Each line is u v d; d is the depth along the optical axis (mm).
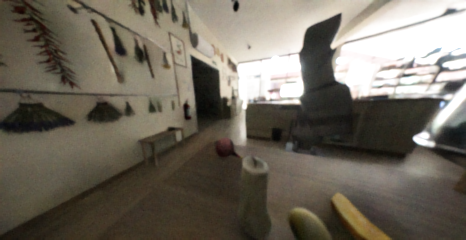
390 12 4167
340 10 3547
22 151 1164
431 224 240
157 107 2122
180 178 319
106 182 1579
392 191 293
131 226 221
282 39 4663
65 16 1324
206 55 3542
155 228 213
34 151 1199
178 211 234
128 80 1710
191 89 3016
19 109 1060
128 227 221
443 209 269
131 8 1731
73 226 1184
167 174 1667
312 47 335
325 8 3353
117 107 1609
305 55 341
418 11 4486
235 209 232
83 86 1374
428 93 2332
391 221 234
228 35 4101
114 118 1458
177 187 290
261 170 174
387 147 2053
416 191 301
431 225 239
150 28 2006
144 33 1917
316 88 294
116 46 1406
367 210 246
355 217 216
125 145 1714
